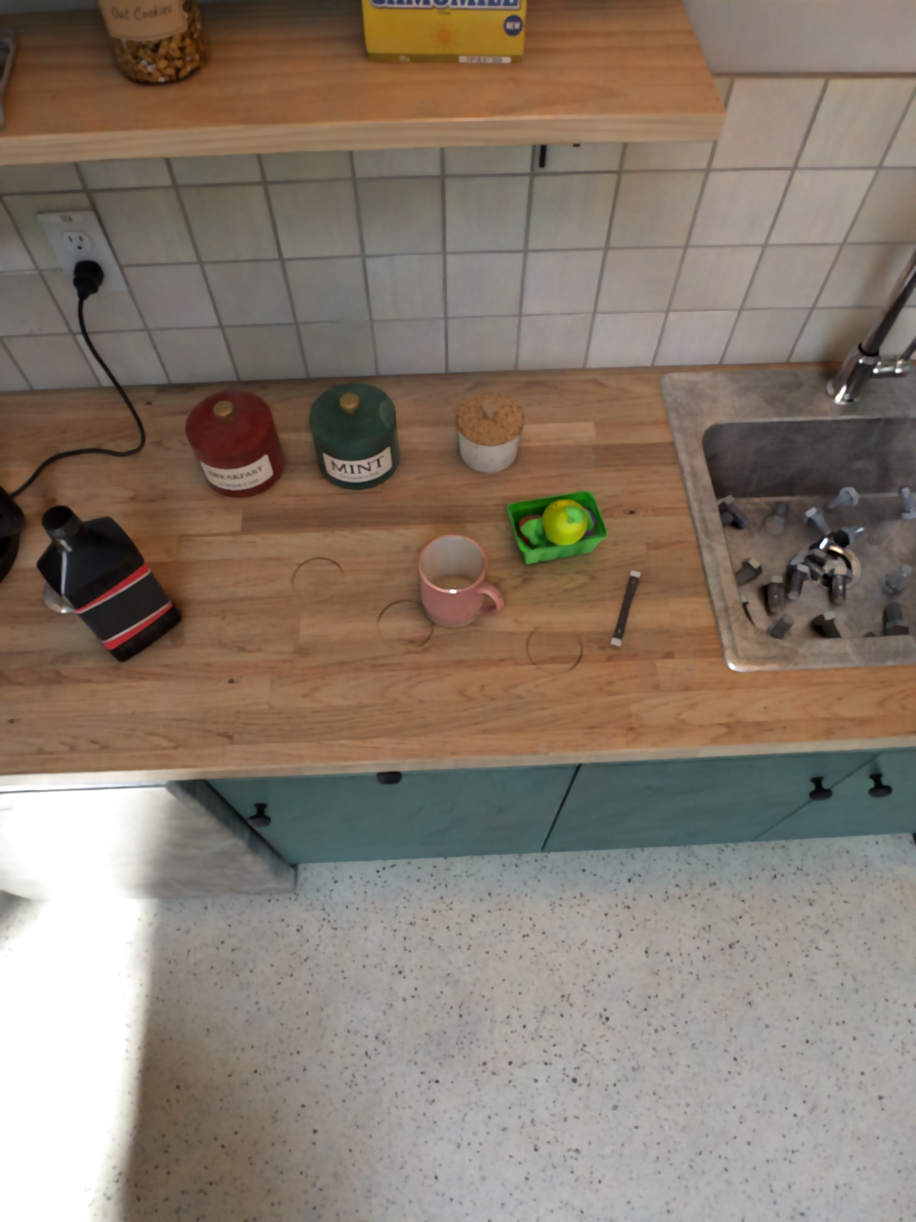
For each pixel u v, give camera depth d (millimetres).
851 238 984
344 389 1027
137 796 963
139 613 890
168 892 1567
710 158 887
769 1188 1420
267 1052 1533
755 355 1155
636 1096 1494
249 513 1044
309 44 693
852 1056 1523
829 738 890
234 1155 1450
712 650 944
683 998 1577
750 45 789
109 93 657
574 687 922
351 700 915
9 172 860
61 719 905
